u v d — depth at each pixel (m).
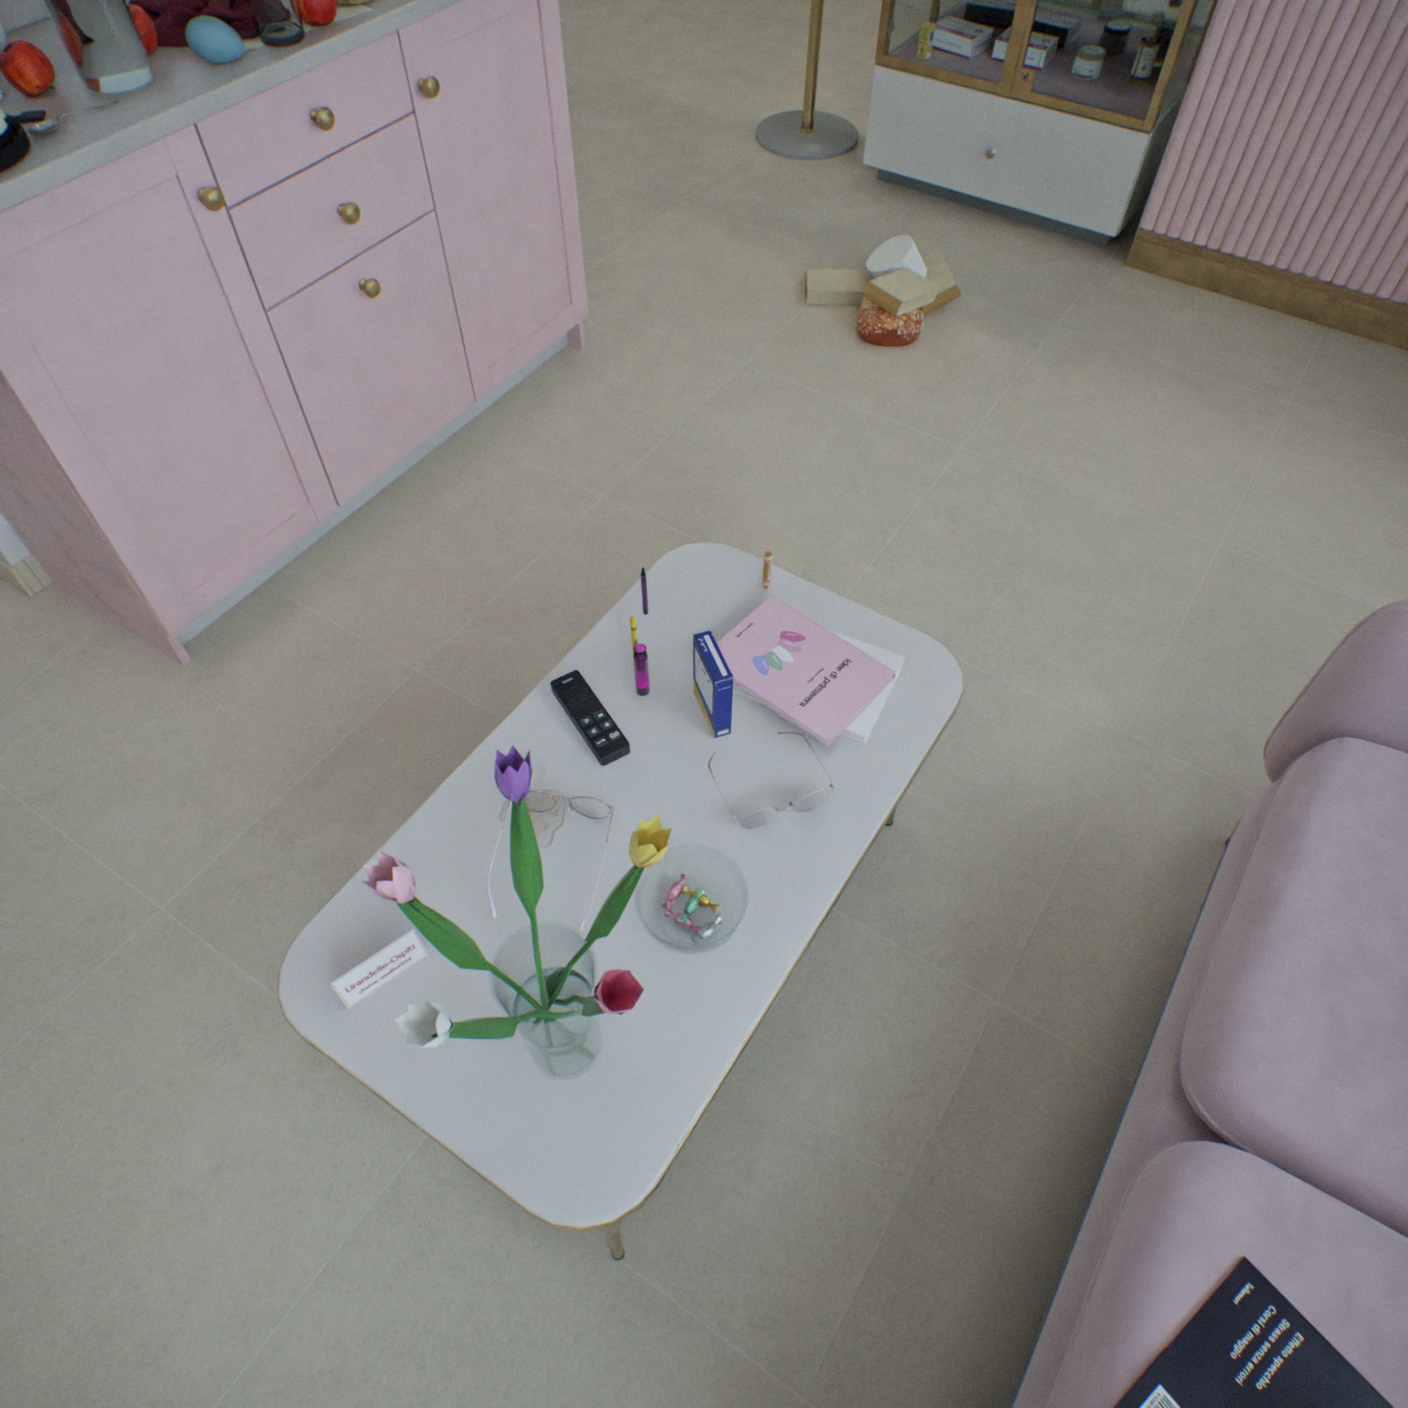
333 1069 1.479
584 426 2.397
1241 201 2.575
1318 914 1.158
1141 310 2.707
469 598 2.055
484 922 1.170
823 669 1.364
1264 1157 1.067
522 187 2.130
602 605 2.045
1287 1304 0.915
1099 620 2.025
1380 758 1.293
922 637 1.439
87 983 1.557
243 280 1.665
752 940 1.157
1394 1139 1.009
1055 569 2.112
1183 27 2.407
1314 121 2.378
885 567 2.113
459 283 2.087
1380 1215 1.017
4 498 1.849
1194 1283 0.931
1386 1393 0.877
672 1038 1.088
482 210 2.062
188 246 1.568
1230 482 2.282
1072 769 1.806
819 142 3.263
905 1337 1.278
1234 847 1.407
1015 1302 1.302
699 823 1.251
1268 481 2.284
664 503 2.232
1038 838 1.719
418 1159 1.405
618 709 1.359
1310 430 2.397
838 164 3.210
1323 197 2.475
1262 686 1.923
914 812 1.750
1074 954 1.592
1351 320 2.623
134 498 1.681
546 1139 1.025
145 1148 1.412
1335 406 2.454
